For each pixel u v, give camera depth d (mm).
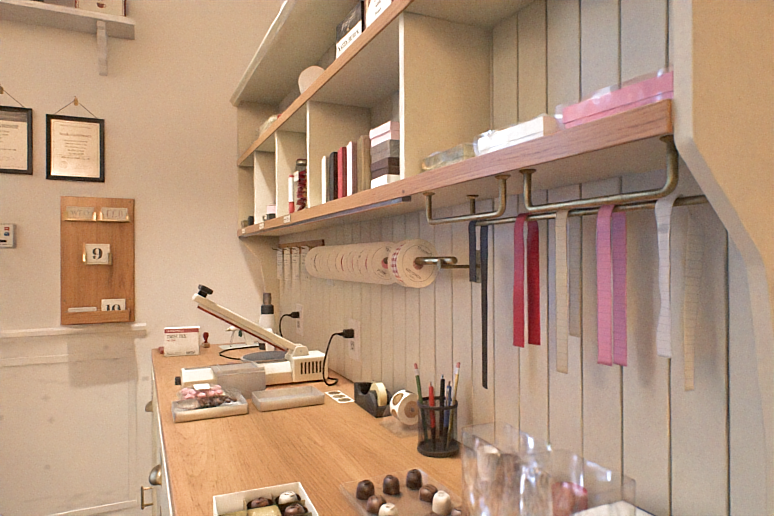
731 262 587
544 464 859
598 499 758
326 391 1511
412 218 1270
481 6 895
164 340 2064
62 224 2109
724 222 472
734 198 454
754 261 479
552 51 840
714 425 605
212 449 1053
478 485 881
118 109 2209
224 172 2393
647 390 685
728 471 595
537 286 802
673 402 651
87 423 2156
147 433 2251
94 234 2157
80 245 2136
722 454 597
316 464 974
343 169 1254
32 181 2078
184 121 2321
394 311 1361
